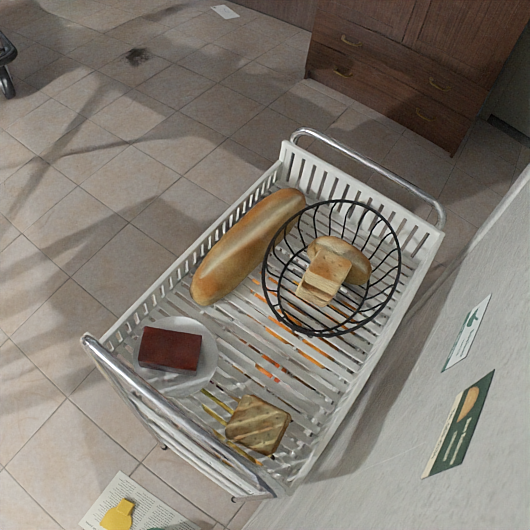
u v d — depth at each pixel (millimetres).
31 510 1018
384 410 502
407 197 1803
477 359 302
